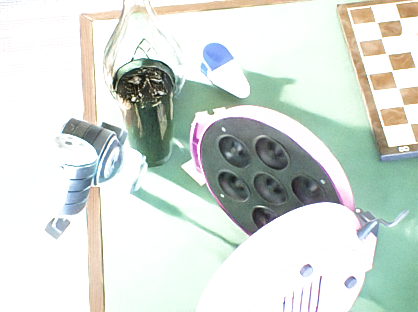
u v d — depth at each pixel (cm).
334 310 153.4
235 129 157.7
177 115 186.6
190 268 167.6
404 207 173.0
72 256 260.4
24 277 257.4
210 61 189.5
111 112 187.6
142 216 173.9
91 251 170.1
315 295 148.2
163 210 174.5
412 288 163.9
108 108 188.2
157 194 176.5
